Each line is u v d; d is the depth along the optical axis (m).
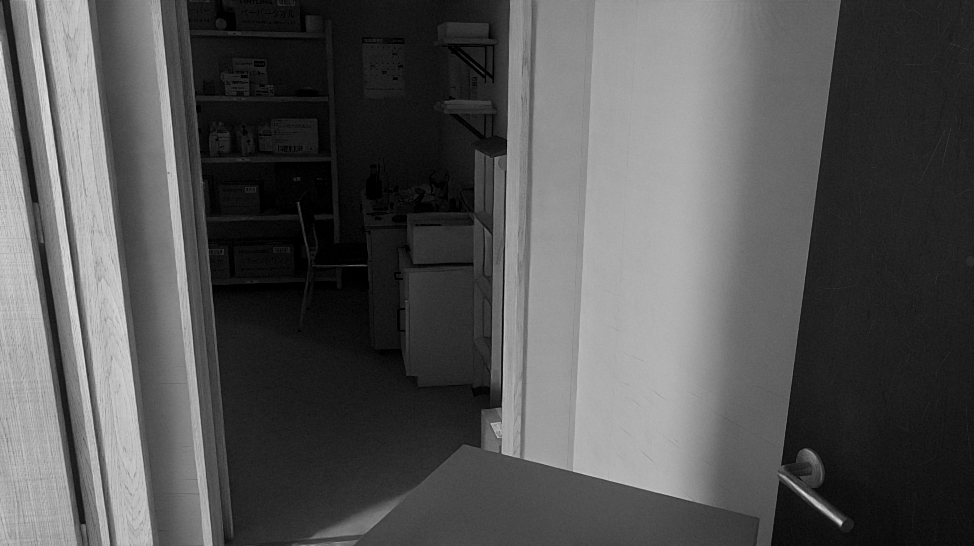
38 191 1.788
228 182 5.071
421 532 1.017
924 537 0.749
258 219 4.976
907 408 0.761
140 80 1.837
